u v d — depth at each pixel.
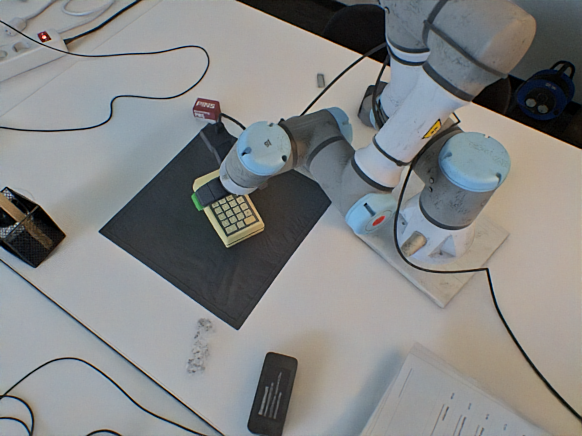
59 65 0.993
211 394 0.627
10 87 0.955
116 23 1.074
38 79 0.969
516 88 2.028
